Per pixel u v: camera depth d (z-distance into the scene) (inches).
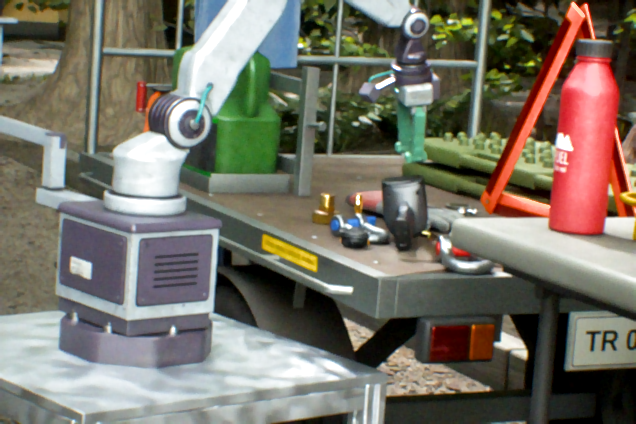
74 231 111.26
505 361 184.75
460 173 147.56
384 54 334.29
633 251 93.33
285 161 139.96
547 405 99.02
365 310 109.91
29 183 296.80
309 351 116.07
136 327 108.39
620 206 120.99
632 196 98.37
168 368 109.14
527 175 136.75
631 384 147.59
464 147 148.06
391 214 121.96
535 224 99.59
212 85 111.38
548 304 98.07
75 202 112.70
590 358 115.77
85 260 110.51
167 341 109.15
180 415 102.59
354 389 110.71
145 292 108.03
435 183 148.19
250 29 112.30
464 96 346.12
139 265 107.50
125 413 100.05
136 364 108.87
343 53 332.19
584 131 96.19
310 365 112.47
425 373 190.50
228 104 139.49
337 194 140.62
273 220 126.40
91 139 152.39
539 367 98.68
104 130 352.47
